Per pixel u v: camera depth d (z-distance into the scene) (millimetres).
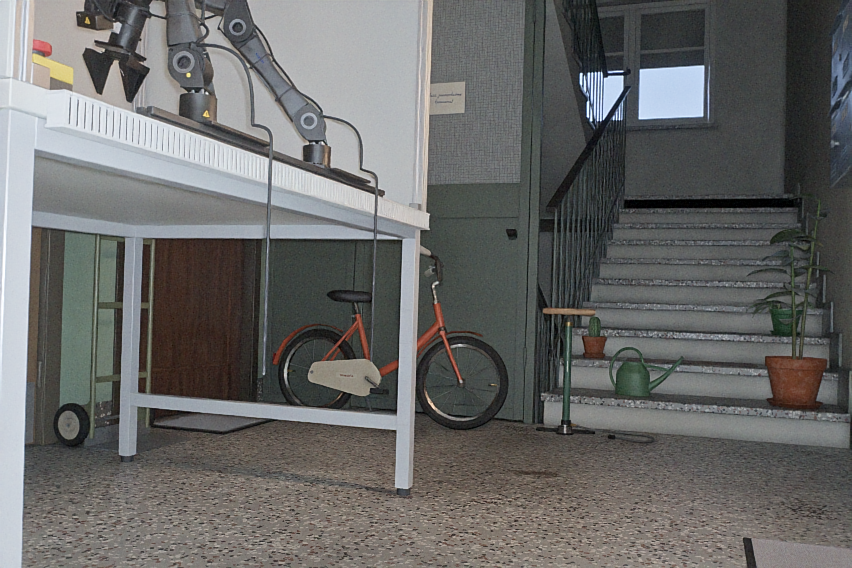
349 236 2272
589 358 3890
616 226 5603
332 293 3571
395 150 2284
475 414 3672
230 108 2465
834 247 3756
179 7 1351
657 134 7300
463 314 3715
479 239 3695
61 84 1019
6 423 907
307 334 3627
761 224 5274
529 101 3612
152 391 3344
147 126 1069
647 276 4943
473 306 3699
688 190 7196
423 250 3293
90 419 2727
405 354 2210
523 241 3609
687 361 3829
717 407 3308
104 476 2309
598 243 4916
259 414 2356
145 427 2987
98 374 2978
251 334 3950
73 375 2861
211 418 3373
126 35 1772
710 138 7138
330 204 1651
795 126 5941
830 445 3176
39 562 1564
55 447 2700
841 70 2783
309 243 4003
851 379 3135
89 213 2154
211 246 3709
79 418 2701
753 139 7012
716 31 7136
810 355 3770
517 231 3633
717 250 5095
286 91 1779
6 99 889
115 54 1771
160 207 1945
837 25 2926
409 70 2275
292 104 1780
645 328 4339
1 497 902
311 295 3993
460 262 3725
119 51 1749
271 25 2424
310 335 3624
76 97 944
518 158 3637
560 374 3872
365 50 2320
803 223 5067
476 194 3691
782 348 3814
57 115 930
